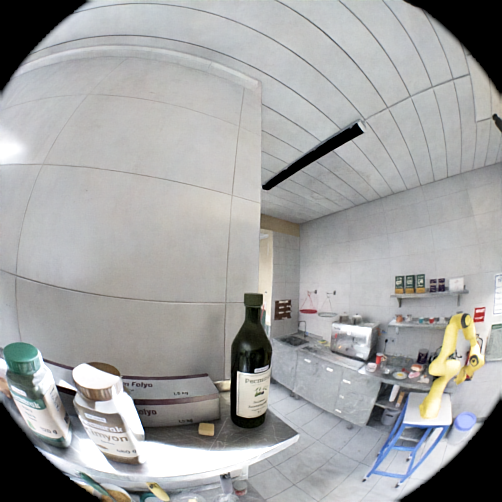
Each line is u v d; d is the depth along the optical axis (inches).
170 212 15.09
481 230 23.39
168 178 15.28
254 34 14.82
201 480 8.41
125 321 11.53
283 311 103.43
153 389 8.85
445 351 17.44
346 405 45.67
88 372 4.61
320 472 19.32
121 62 11.33
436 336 36.07
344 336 66.28
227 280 17.20
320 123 36.72
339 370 55.48
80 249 10.16
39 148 6.62
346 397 47.46
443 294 34.12
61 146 8.58
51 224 8.45
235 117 20.92
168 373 12.43
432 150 29.74
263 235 163.25
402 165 43.41
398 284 54.82
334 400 51.52
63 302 8.46
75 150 9.73
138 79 13.32
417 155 35.44
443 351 18.10
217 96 19.85
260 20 11.60
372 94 22.77
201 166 17.32
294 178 66.38
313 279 106.79
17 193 5.33
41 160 7.12
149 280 13.32
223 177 18.57
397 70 13.40
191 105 17.44
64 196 9.33
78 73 7.23
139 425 5.21
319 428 44.96
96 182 11.31
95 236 11.09
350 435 34.77
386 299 63.06
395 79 15.83
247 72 24.05
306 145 46.51
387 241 66.84
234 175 19.43
